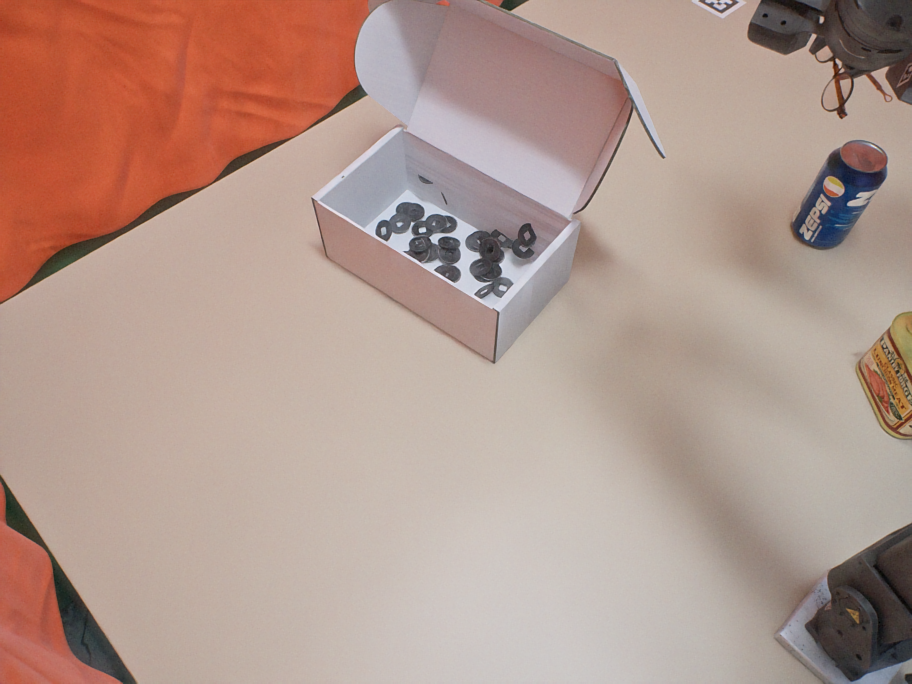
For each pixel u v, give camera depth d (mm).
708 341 798
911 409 698
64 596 1362
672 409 754
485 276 839
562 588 658
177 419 749
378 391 766
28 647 493
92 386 770
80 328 809
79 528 689
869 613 519
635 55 1060
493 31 759
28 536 1180
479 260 850
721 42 1074
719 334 803
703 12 1113
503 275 845
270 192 919
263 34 845
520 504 699
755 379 773
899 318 717
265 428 743
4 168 757
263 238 879
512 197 798
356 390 767
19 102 717
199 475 717
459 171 825
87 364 785
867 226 885
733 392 765
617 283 842
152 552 677
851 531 686
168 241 876
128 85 784
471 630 639
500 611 647
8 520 1122
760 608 649
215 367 782
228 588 659
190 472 718
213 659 628
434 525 688
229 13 810
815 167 938
